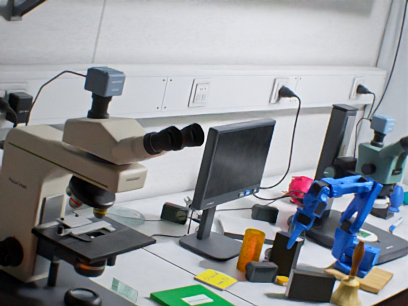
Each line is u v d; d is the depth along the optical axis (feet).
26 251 5.435
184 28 7.914
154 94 7.500
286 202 9.127
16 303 5.264
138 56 7.555
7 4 6.224
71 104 6.749
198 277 6.667
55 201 5.458
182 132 4.939
